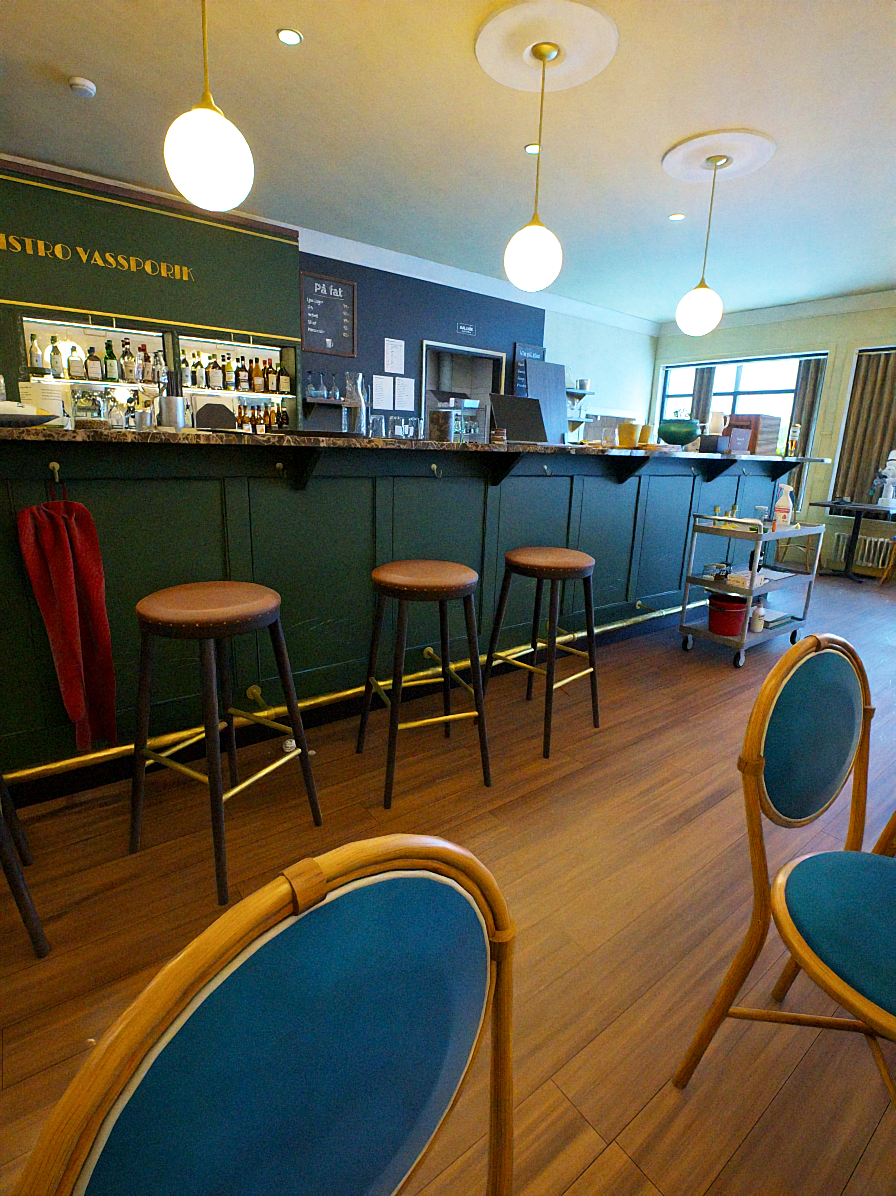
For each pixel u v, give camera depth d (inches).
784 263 189.92
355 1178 15.87
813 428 245.00
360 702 97.82
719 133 113.18
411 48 92.60
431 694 107.20
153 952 50.99
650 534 139.14
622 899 59.34
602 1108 39.88
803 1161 36.80
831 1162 36.73
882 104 100.95
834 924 33.08
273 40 91.40
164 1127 12.37
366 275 195.21
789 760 34.77
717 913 57.77
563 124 113.58
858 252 175.79
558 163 129.69
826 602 185.81
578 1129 38.54
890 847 55.13
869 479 230.48
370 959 16.07
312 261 183.32
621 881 61.87
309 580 87.28
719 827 71.38
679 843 68.23
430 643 104.45
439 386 394.91
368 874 16.58
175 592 59.09
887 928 32.73
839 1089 41.28
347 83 102.53
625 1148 37.48
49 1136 11.06
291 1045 14.31
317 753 85.39
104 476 67.79
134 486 70.20
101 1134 11.72
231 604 55.70
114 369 153.70
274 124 116.91
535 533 114.82
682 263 195.34
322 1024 14.95
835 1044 44.62
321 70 98.95
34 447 63.05
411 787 77.78
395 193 148.83
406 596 69.45
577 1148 37.42
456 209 157.88
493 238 179.28
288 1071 14.25
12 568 64.44
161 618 52.89
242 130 119.48
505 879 61.65
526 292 234.37
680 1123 39.01
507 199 150.16
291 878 14.76
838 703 37.63
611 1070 42.48
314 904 15.04
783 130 111.52
